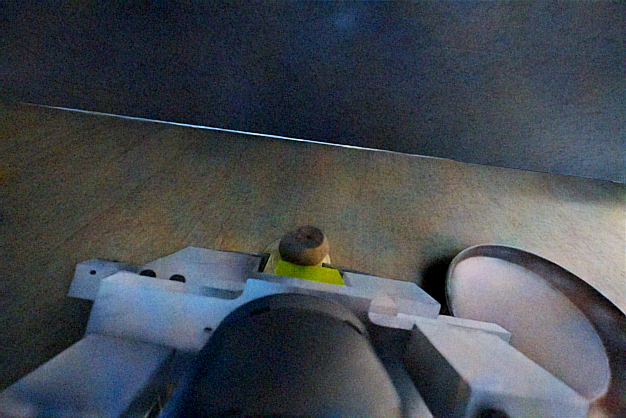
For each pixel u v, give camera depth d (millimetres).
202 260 84
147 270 69
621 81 200
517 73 207
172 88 292
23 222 210
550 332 170
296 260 74
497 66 204
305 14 187
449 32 184
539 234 249
